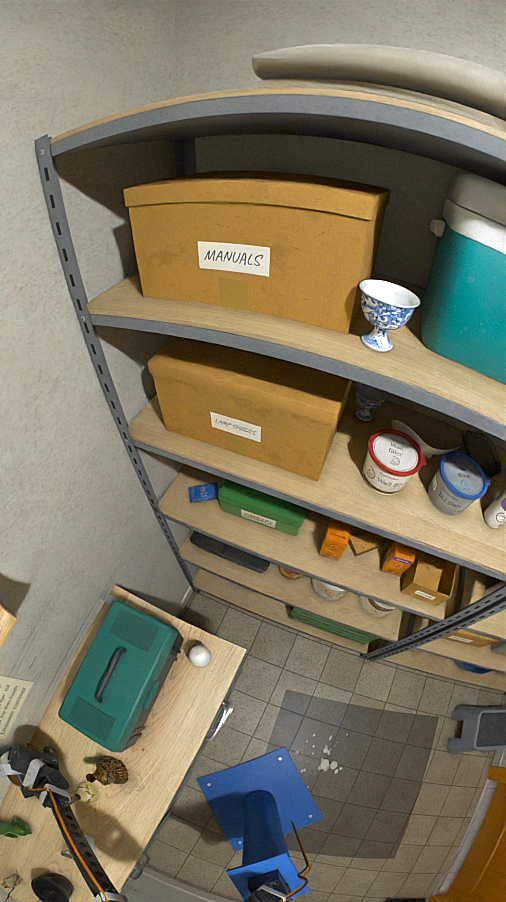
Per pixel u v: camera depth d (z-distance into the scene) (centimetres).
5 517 52.0
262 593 132.3
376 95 13.4
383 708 145.4
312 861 96.5
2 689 56.5
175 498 110.5
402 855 92.3
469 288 31.5
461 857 82.6
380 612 118.8
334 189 27.2
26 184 27.3
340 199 27.8
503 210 21.2
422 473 72.3
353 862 93.8
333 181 36.0
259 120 23.1
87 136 22.4
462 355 39.5
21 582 59.9
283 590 132.0
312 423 58.3
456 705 141.5
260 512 98.8
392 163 38.9
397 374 38.3
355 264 34.3
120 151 37.2
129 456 85.2
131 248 55.3
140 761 70.0
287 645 166.9
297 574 128.9
